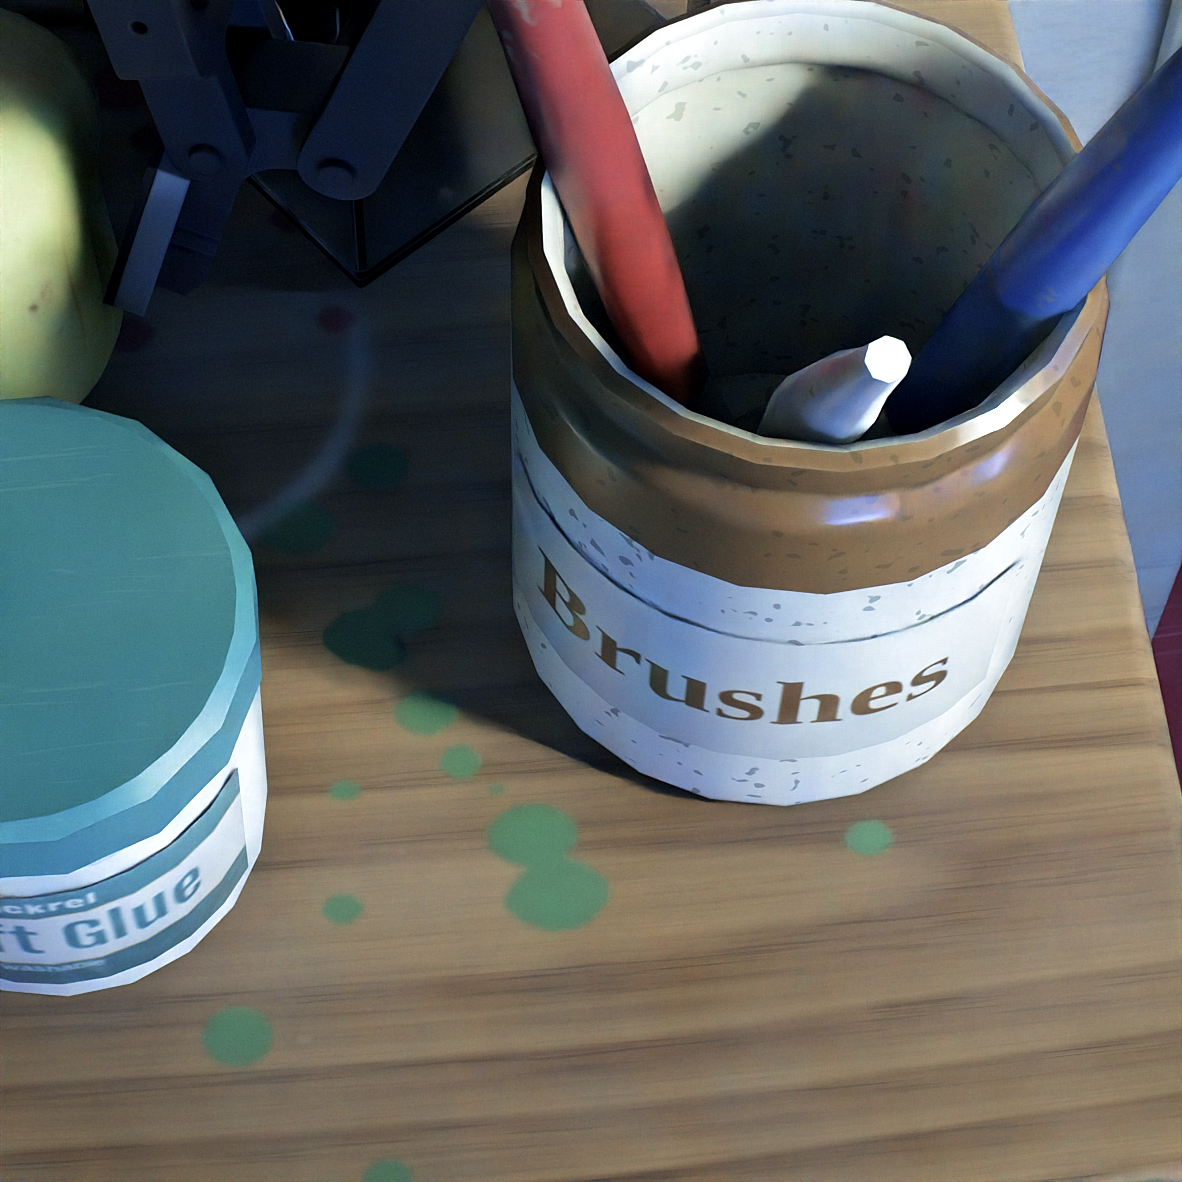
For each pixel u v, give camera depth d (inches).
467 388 19.81
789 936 17.75
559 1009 17.51
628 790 18.27
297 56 17.40
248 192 20.65
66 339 17.96
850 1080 17.26
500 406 19.73
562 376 15.64
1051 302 15.21
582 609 17.01
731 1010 17.50
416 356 19.94
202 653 15.79
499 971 17.64
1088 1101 17.16
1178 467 45.02
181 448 19.56
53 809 15.30
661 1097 17.21
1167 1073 17.25
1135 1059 17.30
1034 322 15.43
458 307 20.15
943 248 17.81
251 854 17.67
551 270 15.48
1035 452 15.51
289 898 17.88
